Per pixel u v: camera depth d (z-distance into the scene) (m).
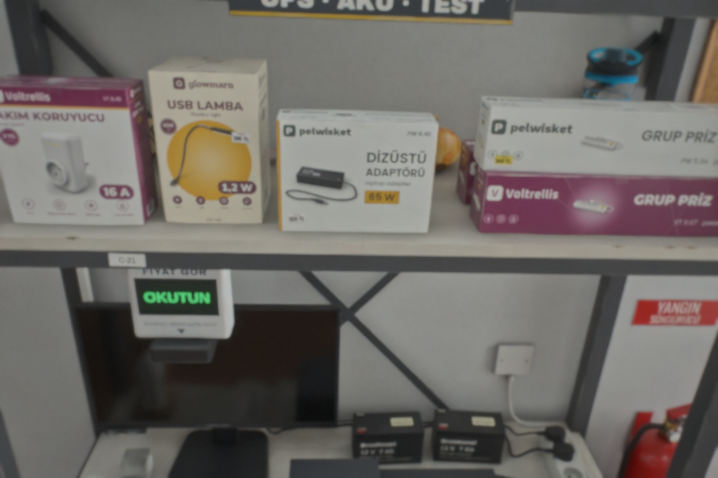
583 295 1.307
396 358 1.333
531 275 1.280
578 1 0.644
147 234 0.756
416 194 0.765
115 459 1.275
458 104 1.112
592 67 0.956
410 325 1.325
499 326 1.335
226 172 0.764
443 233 0.792
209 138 0.743
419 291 1.287
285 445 1.329
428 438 1.365
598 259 0.785
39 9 0.990
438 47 1.066
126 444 1.315
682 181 0.774
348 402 1.414
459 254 0.772
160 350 0.855
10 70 1.055
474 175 0.866
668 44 1.021
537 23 1.054
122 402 1.185
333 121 0.719
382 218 0.778
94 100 0.706
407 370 1.349
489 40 1.064
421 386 1.371
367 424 1.267
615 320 1.267
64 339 1.307
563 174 0.769
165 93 0.717
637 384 1.423
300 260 0.769
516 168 0.770
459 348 1.357
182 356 0.860
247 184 0.772
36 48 0.985
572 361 1.386
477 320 1.326
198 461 1.260
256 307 1.101
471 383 1.403
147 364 1.147
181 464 1.251
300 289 1.274
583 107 0.747
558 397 1.432
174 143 0.744
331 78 1.082
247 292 1.272
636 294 1.311
